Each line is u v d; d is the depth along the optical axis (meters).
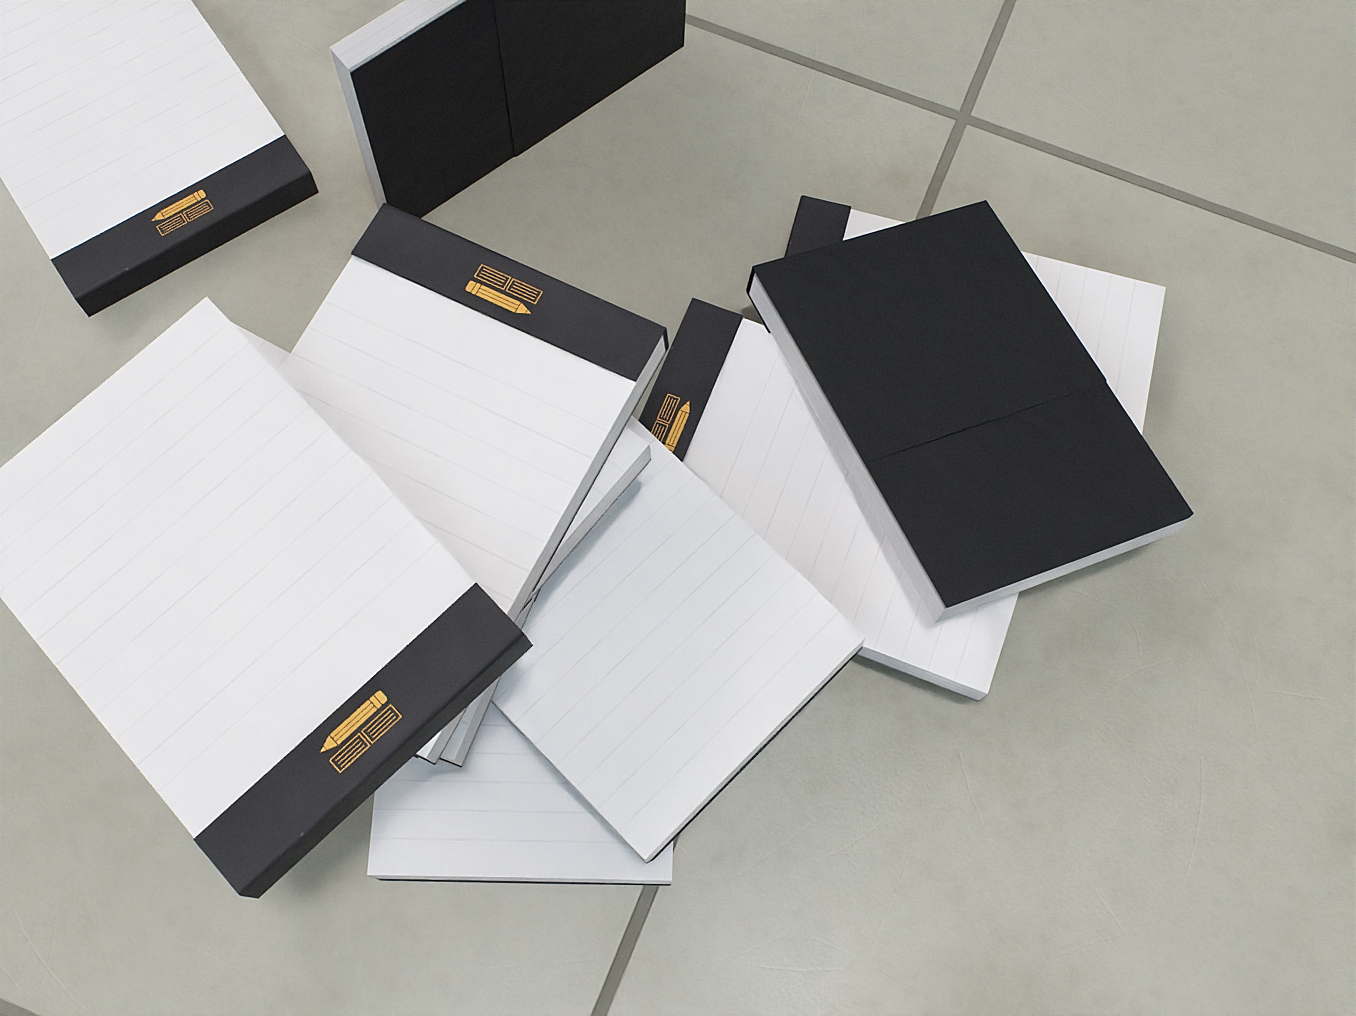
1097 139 0.436
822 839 0.362
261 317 0.407
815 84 0.439
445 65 0.371
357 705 0.287
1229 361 0.412
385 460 0.315
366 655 0.291
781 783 0.367
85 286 0.396
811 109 0.436
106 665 0.293
